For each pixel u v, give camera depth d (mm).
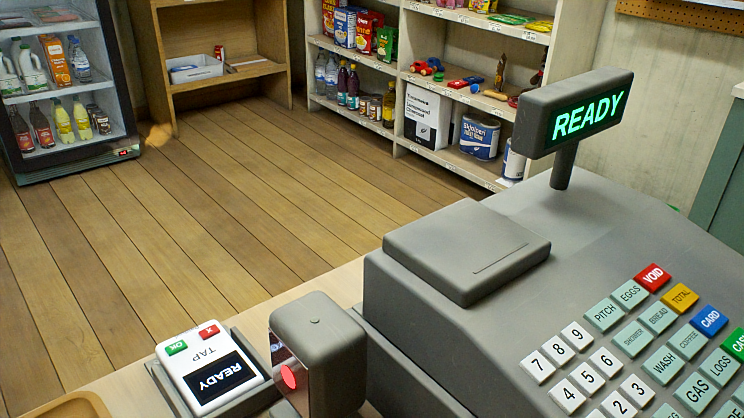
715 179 1769
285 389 529
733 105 1664
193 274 2243
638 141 2383
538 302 484
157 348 629
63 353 1868
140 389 615
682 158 2264
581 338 456
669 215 616
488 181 2697
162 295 2130
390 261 521
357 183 2935
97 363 1834
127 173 2964
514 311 471
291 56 4104
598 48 2390
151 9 2959
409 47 2901
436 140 2934
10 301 2083
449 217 553
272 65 3674
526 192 642
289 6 3921
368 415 592
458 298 464
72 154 2819
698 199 1829
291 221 2600
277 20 3549
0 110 2540
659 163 2343
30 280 2188
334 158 3185
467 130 2883
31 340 1916
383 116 3201
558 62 2251
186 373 597
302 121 3644
